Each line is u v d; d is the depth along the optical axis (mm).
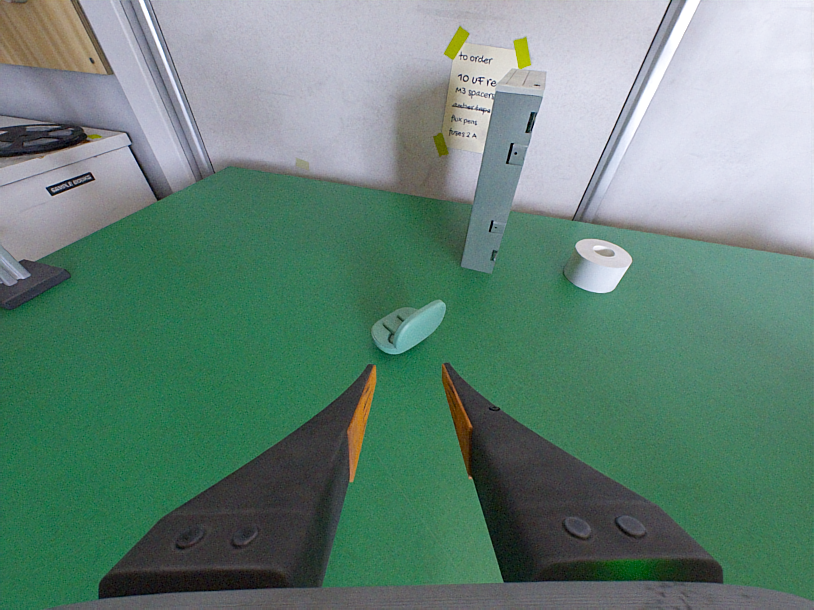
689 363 305
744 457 239
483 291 371
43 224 566
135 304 326
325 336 307
